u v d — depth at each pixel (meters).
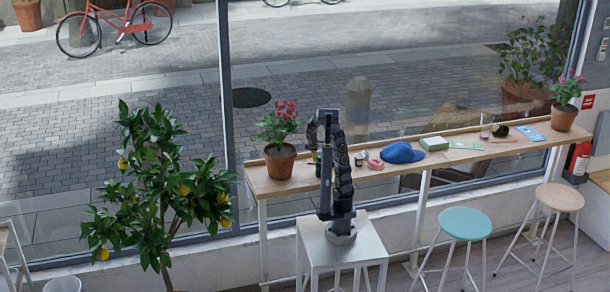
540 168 3.981
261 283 3.211
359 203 3.561
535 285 3.576
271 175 2.854
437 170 4.598
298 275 3.062
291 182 2.847
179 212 2.299
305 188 2.821
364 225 2.827
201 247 3.218
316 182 2.850
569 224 4.187
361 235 2.753
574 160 3.832
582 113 3.728
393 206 3.621
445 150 3.173
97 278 3.068
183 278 3.272
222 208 2.490
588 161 3.958
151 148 2.533
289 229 3.388
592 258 3.815
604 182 3.906
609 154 4.002
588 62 3.516
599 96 3.706
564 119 3.345
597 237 3.961
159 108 2.451
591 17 3.357
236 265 3.356
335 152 2.530
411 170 3.000
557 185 3.309
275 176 2.842
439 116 4.886
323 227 2.809
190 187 2.297
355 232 2.701
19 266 2.811
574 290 3.523
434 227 3.774
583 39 3.459
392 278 3.653
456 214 3.036
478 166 4.113
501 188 3.824
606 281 3.593
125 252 3.112
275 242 3.367
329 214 2.583
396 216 3.564
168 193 2.324
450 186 3.752
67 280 2.928
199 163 2.568
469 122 4.790
